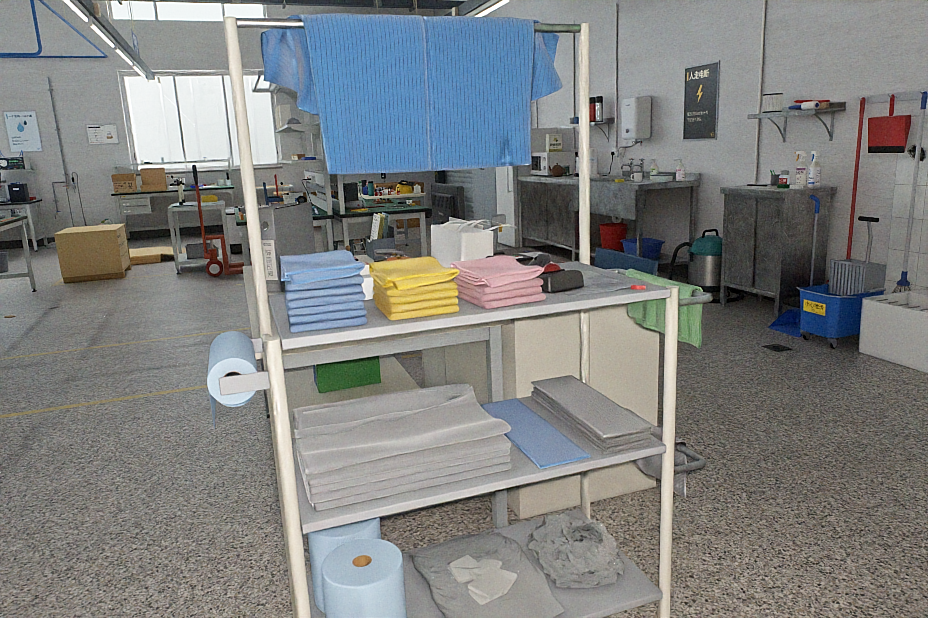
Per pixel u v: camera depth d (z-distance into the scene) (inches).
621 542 84.28
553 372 87.62
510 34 64.84
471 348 101.94
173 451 116.34
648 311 69.07
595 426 62.03
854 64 166.99
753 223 182.06
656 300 68.29
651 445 61.85
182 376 156.28
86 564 84.68
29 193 412.55
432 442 55.09
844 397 126.77
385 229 126.34
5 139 402.91
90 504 99.53
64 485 105.78
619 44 262.50
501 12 364.90
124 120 422.16
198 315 216.31
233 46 57.27
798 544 82.26
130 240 430.18
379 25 60.60
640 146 257.06
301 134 256.14
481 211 377.54
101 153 421.44
